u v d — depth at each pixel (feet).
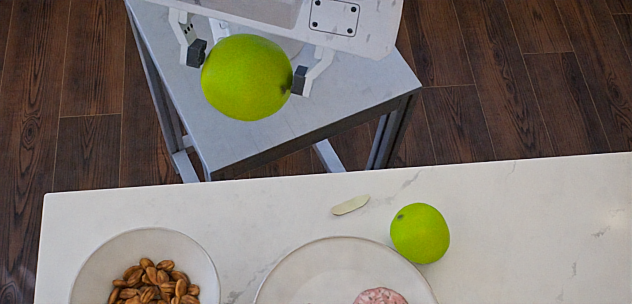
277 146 3.395
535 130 6.370
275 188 2.584
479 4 7.133
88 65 6.441
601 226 2.585
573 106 6.538
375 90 3.590
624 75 6.770
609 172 2.709
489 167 2.687
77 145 5.999
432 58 6.730
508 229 2.555
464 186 2.637
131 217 2.489
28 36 6.573
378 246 2.420
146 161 5.960
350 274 2.400
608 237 2.563
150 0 1.456
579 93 6.622
